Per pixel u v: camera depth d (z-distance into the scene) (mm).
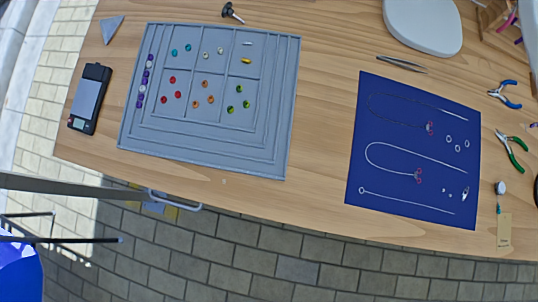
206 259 1174
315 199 446
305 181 452
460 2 487
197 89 481
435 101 454
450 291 1061
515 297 1006
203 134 461
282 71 476
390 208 432
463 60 466
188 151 465
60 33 1427
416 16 456
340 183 447
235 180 459
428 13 456
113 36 522
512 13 377
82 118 478
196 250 1177
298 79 479
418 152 442
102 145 485
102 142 486
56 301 1176
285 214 446
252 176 458
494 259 1058
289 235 1163
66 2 1467
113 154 481
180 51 495
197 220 1197
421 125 449
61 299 1173
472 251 408
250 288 1142
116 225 1216
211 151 455
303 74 480
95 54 519
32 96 1374
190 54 493
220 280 1152
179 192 462
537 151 422
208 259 1168
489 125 441
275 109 466
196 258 1174
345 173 449
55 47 1414
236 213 1192
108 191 807
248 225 1181
